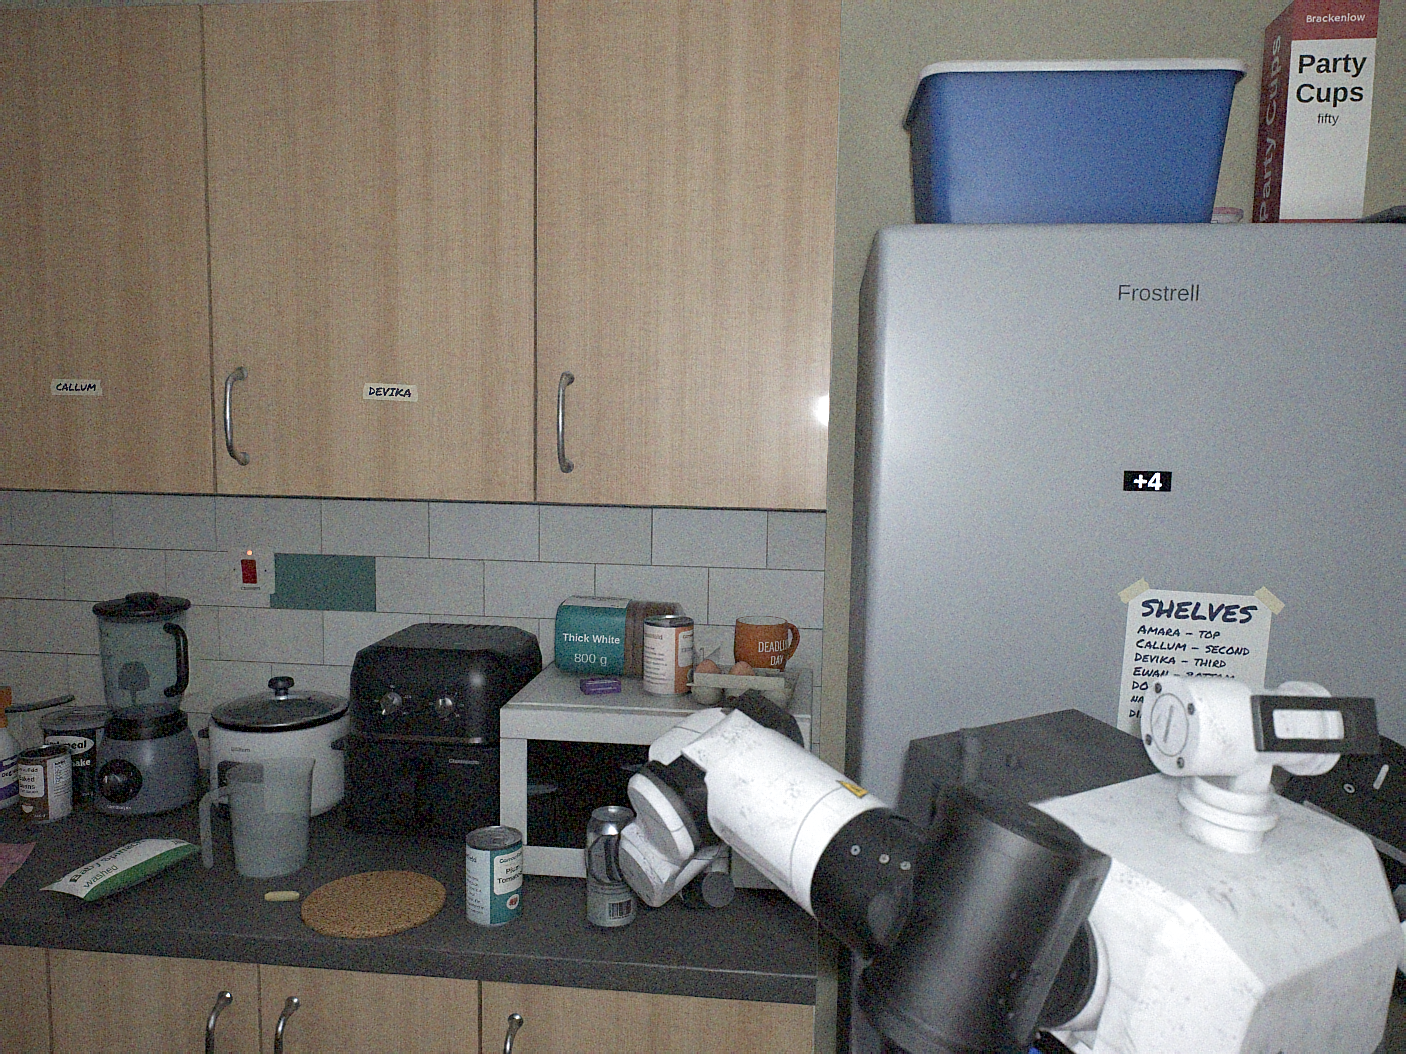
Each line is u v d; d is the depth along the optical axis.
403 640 1.712
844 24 1.775
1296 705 0.691
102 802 1.759
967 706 1.215
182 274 1.616
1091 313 1.159
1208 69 1.245
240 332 1.615
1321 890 0.711
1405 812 0.827
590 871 1.253
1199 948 0.646
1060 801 0.775
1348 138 1.219
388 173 1.567
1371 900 0.729
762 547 1.868
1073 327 1.162
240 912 1.444
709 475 1.559
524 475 1.589
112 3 1.905
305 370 1.610
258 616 1.981
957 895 0.621
